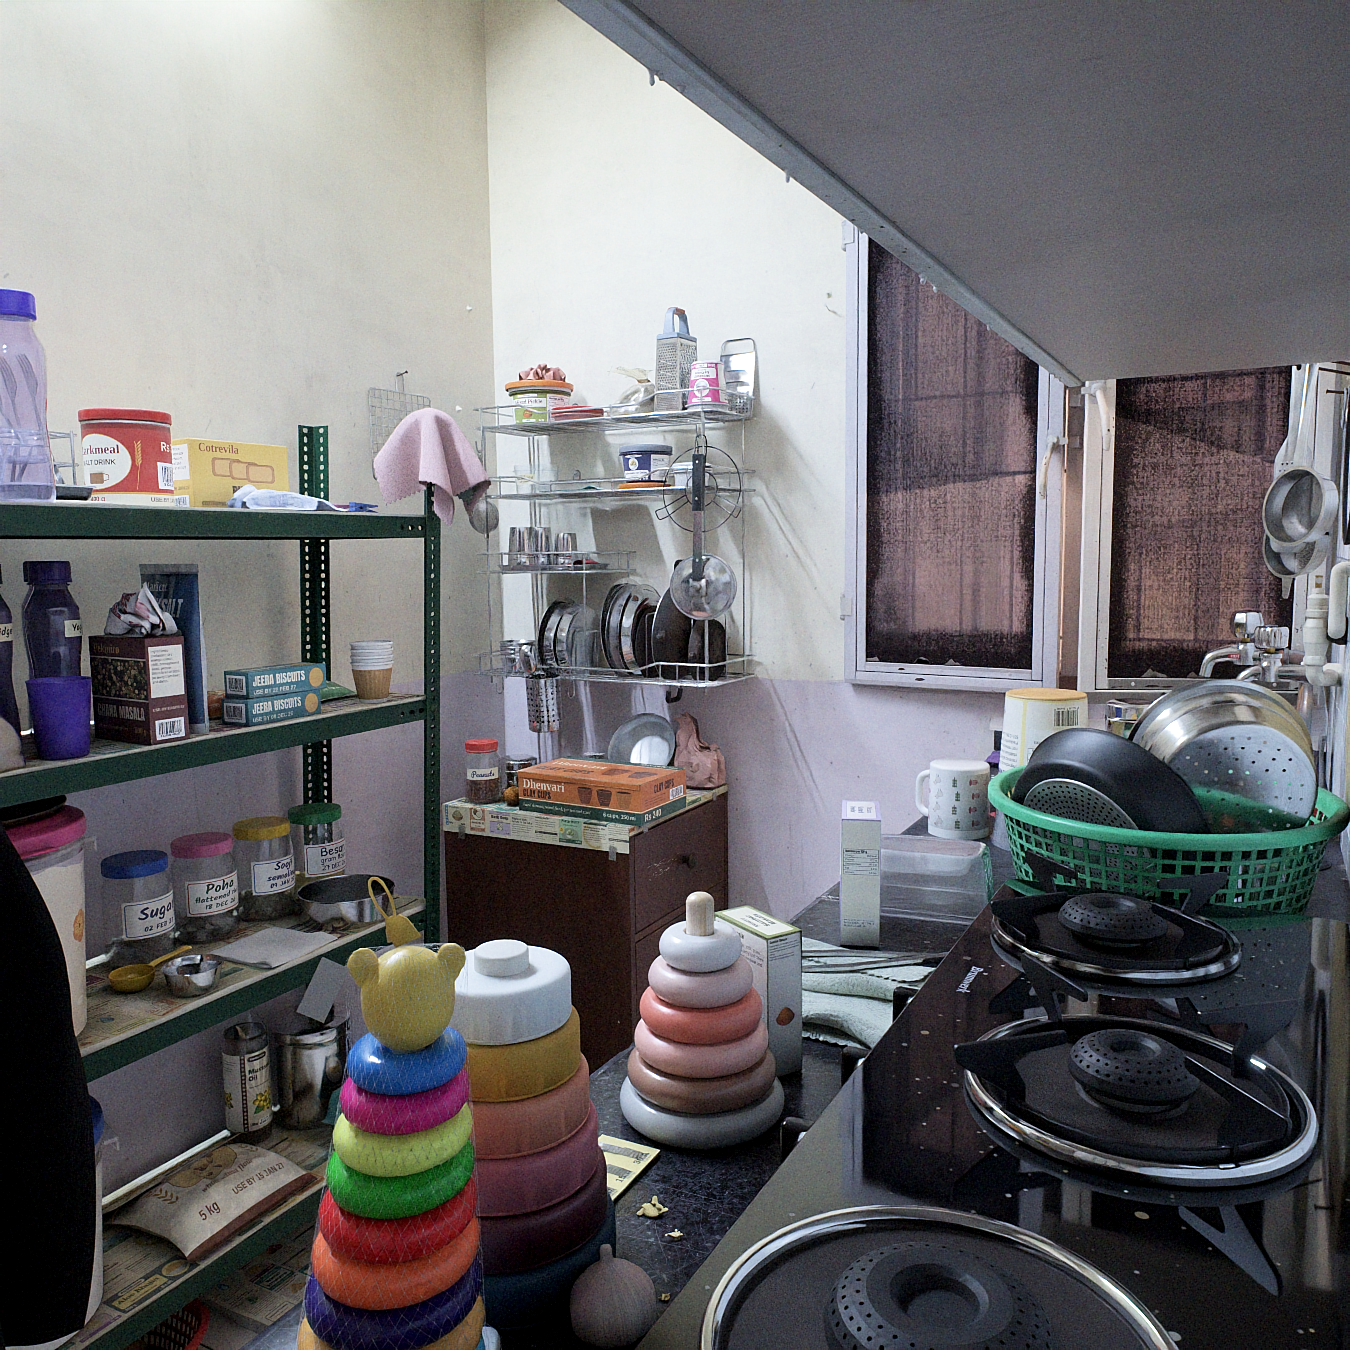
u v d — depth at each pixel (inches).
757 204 90.24
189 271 75.00
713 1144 28.77
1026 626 81.44
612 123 95.86
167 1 72.72
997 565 82.19
